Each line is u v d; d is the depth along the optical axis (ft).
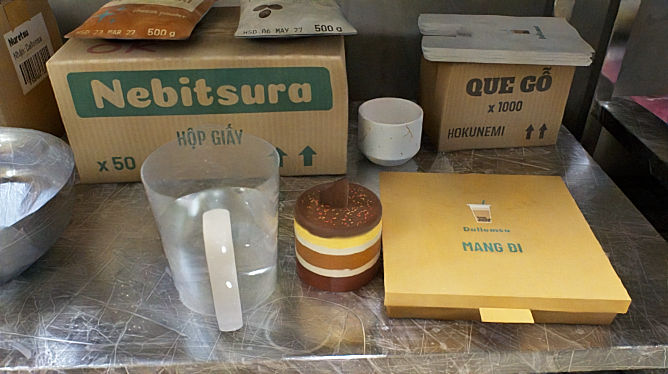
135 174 2.230
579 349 1.539
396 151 2.278
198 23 2.327
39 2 2.371
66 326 1.601
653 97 2.837
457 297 1.548
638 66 3.107
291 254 1.875
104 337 1.567
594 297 1.534
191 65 1.996
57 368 1.481
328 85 2.082
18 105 2.205
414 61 3.030
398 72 3.061
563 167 2.365
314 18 2.075
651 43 3.034
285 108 2.115
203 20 2.369
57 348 1.533
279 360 1.505
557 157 2.437
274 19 2.065
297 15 2.085
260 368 1.516
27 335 1.572
